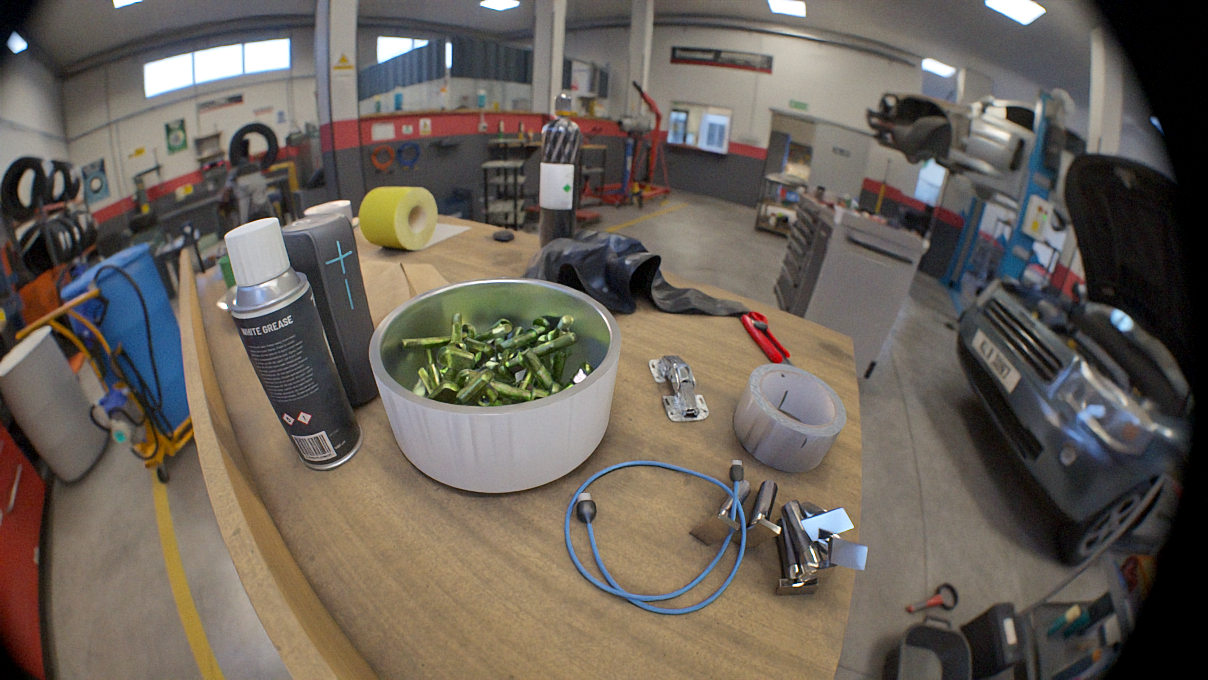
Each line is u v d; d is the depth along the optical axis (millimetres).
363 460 275
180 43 2449
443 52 3931
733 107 5914
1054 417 620
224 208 1518
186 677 403
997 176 1855
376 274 521
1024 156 1529
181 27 2235
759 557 216
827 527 186
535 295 368
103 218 2622
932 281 4252
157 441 905
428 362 313
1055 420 612
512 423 212
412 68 4415
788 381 333
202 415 189
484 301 372
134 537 677
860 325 1512
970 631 499
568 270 511
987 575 668
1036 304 1166
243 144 4345
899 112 2777
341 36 1838
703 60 5728
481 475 236
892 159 4479
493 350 314
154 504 833
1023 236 1621
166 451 996
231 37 3190
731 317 525
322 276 247
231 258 167
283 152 5215
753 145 6067
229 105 3875
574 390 227
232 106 3935
